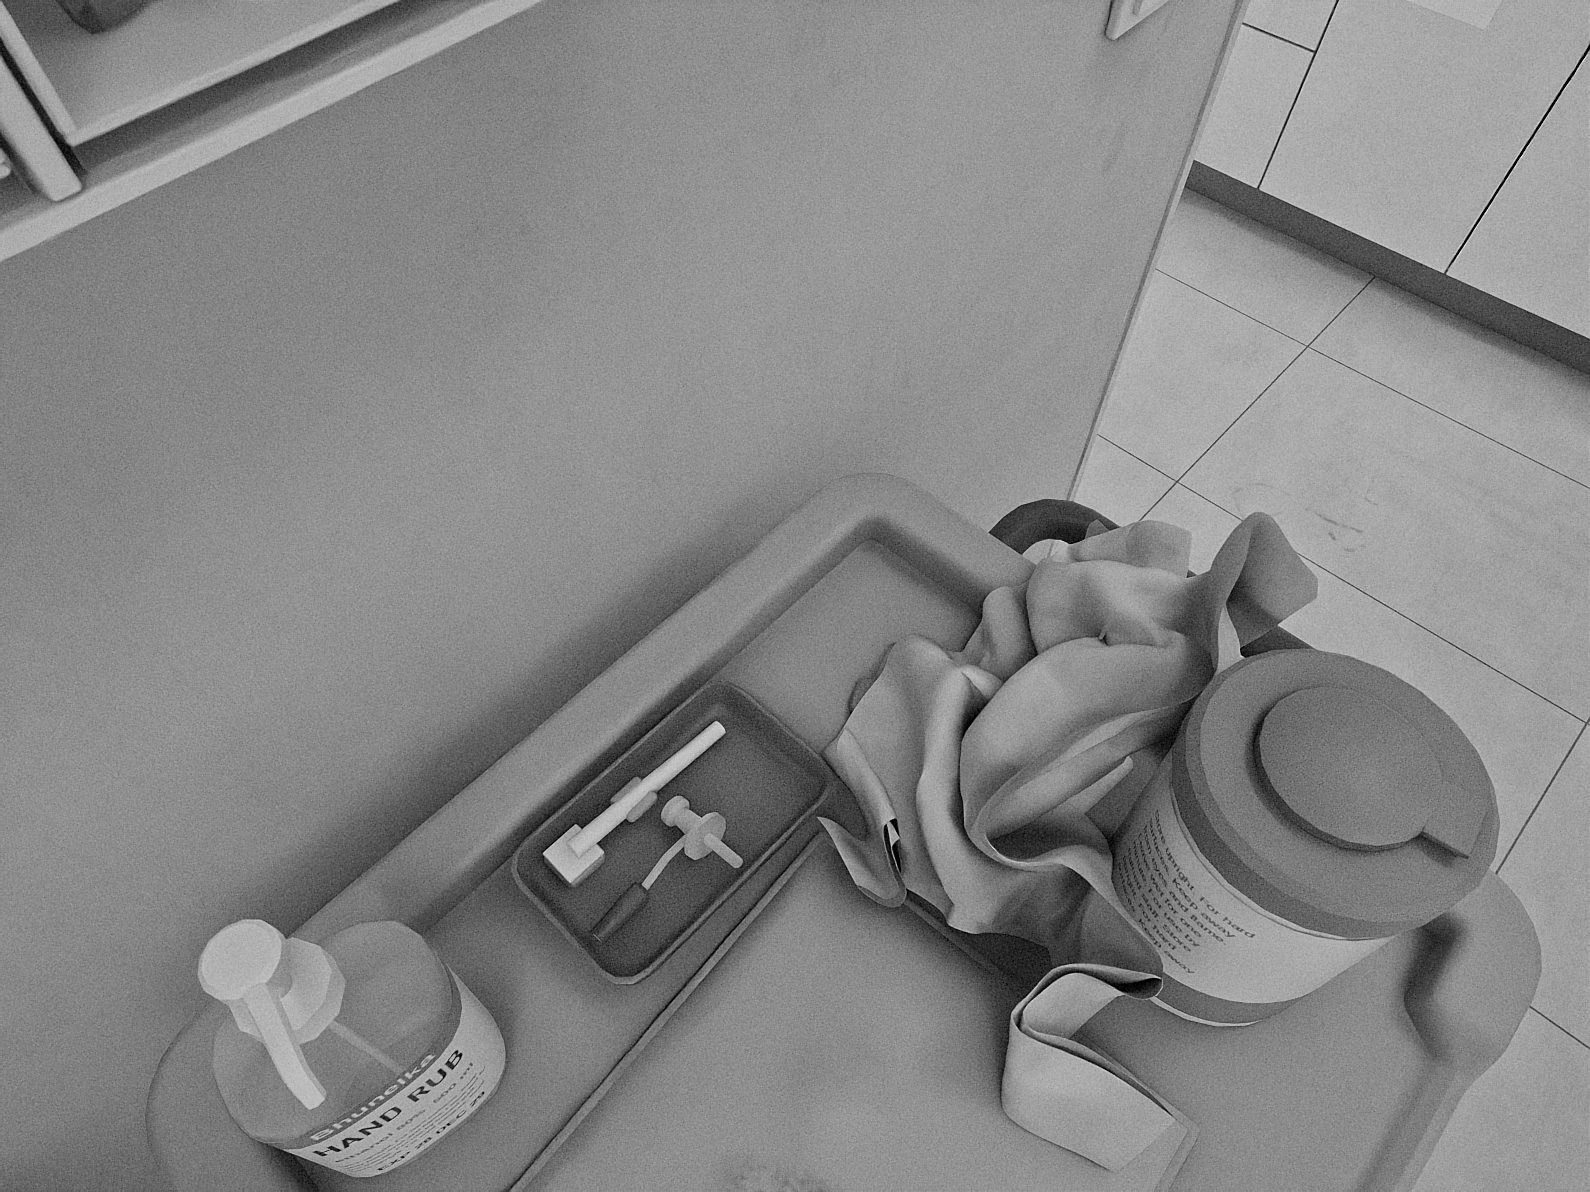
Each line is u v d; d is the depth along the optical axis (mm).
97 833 445
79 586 373
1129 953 450
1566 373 2006
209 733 459
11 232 200
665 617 705
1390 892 371
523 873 530
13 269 301
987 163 677
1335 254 2187
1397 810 378
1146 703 483
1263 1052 498
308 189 351
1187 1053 497
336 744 526
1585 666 1659
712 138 477
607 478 566
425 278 405
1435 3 1761
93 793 431
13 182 206
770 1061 460
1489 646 1679
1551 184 1805
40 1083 510
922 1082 455
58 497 349
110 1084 551
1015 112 666
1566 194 1799
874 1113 444
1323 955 406
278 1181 449
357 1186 468
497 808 538
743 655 615
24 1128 521
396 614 503
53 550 358
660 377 550
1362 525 1812
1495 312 2046
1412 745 391
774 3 459
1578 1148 1295
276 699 477
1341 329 2075
